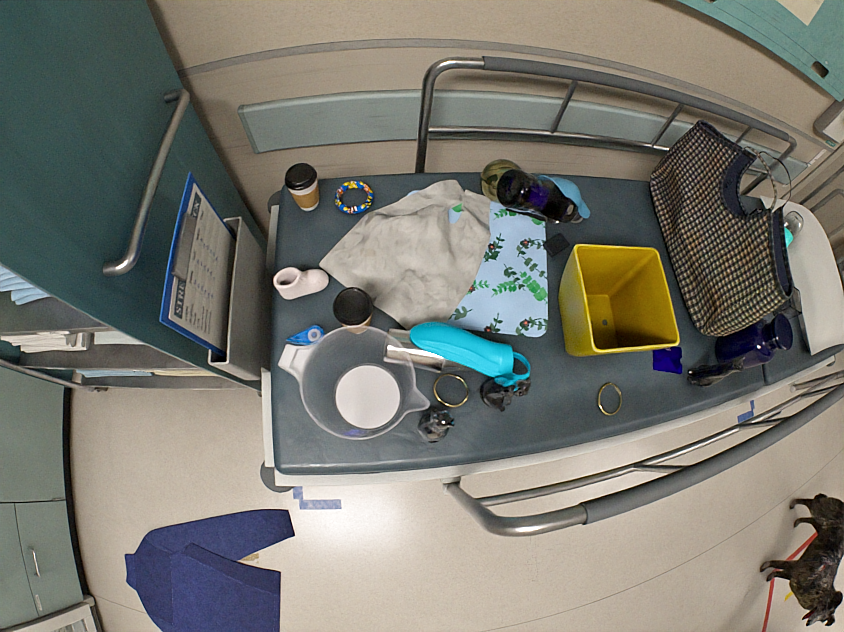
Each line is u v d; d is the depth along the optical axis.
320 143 0.890
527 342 0.714
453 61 0.611
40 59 0.212
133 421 1.250
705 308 0.689
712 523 1.214
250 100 0.740
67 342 0.728
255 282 0.696
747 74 0.633
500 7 0.580
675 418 0.693
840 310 0.692
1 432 0.717
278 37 0.599
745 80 0.655
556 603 1.108
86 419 1.217
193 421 1.284
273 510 1.190
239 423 1.301
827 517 0.870
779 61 0.548
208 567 1.070
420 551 1.182
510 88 0.792
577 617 1.079
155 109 0.512
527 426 0.657
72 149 0.318
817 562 0.735
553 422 0.662
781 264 0.511
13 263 0.235
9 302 0.478
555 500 1.269
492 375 0.640
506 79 0.765
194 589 1.018
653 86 0.645
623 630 1.039
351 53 0.668
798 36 0.417
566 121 0.869
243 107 0.741
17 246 0.240
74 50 0.267
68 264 0.333
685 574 1.126
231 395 1.336
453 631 1.060
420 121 0.761
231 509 1.179
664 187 0.803
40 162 0.262
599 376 0.697
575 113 0.840
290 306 0.710
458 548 1.192
